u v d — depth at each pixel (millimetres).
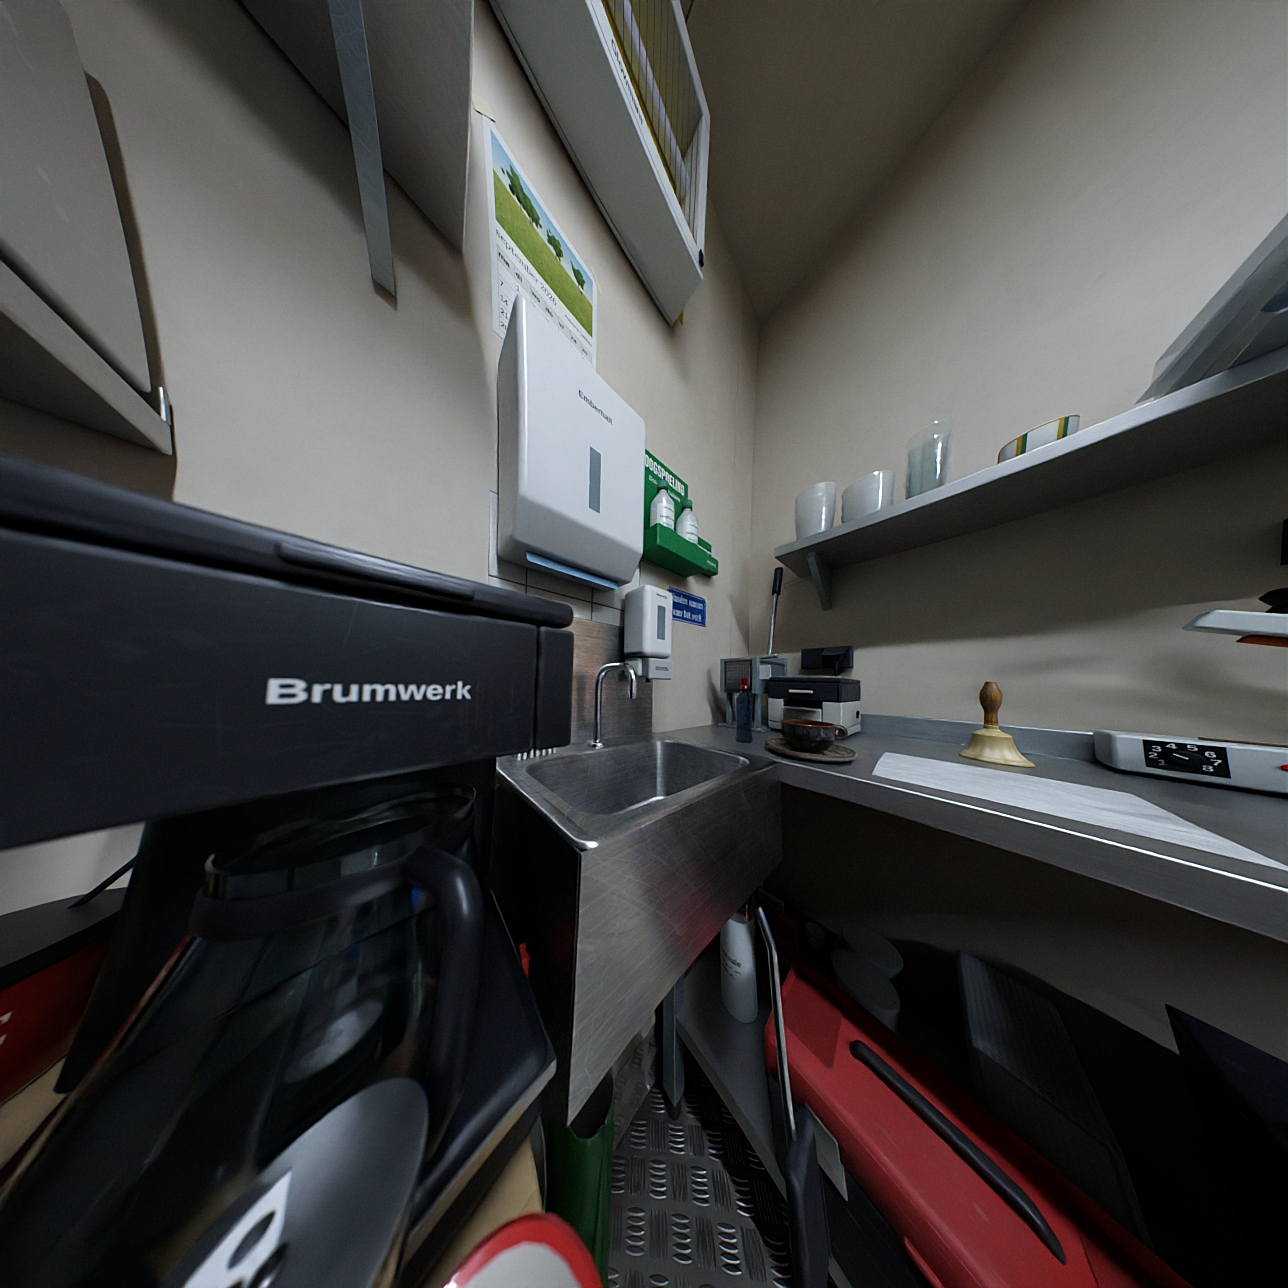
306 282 391
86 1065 199
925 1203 429
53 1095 239
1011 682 718
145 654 99
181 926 207
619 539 541
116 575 97
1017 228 797
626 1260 600
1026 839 333
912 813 391
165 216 342
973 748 607
